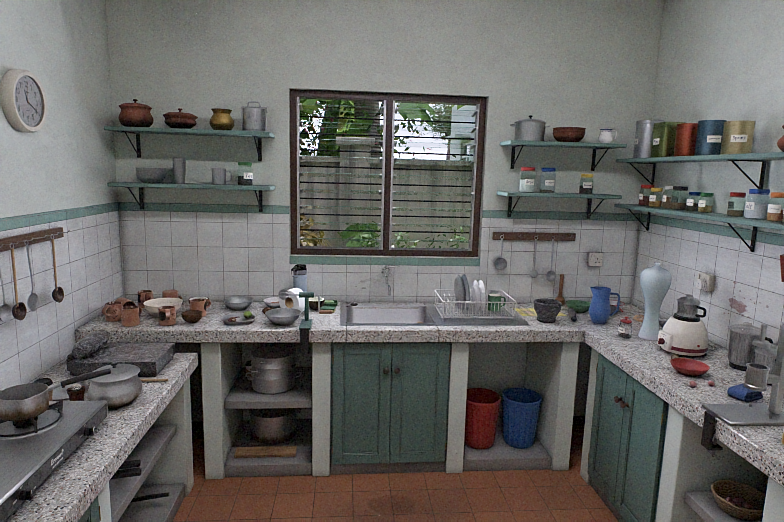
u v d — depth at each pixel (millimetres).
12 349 2141
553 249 3341
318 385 2837
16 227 2153
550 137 3283
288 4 3021
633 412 2450
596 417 2793
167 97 3046
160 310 2719
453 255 3405
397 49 3114
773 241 2345
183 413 2646
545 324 2958
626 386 2498
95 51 2825
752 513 1946
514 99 3224
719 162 2707
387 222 3331
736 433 1756
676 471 2141
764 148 2417
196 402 3364
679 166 3033
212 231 3186
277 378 2951
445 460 2983
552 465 3047
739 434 1745
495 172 3288
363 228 5329
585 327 2922
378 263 3308
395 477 2941
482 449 3120
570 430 3016
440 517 2612
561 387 2966
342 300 3329
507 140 3262
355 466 2951
